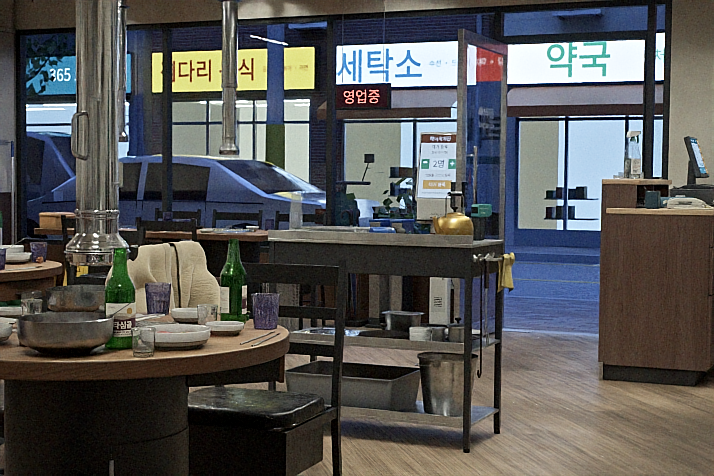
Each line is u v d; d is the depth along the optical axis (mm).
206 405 3374
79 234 2797
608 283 6646
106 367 2410
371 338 5019
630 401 6046
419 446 4976
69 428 2645
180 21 9861
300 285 8611
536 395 6185
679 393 6291
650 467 4656
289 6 9457
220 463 3354
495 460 4742
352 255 5041
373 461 4704
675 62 8290
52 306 3083
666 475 4532
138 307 4198
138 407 2686
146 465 2701
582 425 5439
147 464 2703
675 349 6515
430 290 8785
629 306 6605
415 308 9135
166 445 2744
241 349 2585
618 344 6638
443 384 5040
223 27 8159
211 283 4556
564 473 4544
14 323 2861
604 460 4763
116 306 2556
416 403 5334
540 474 4525
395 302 8861
